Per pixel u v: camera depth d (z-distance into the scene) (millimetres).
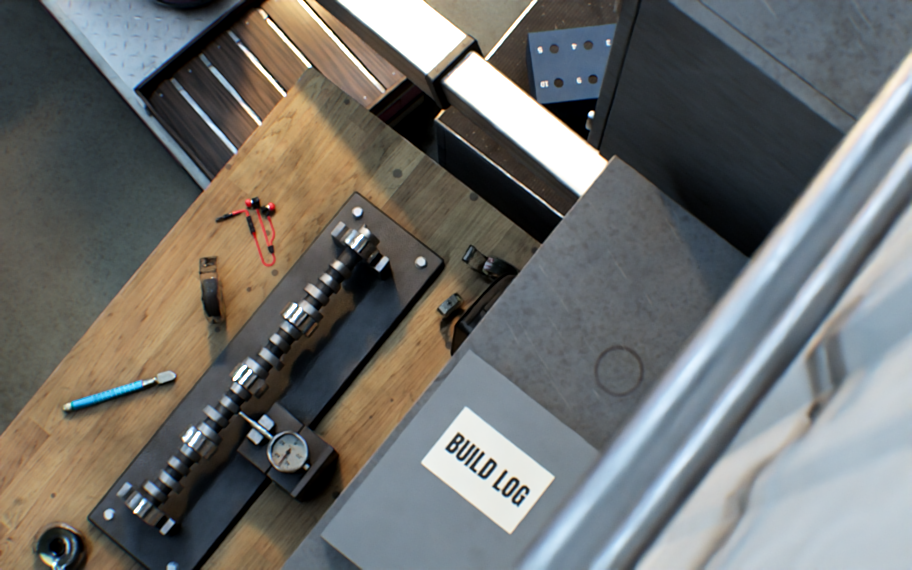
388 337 2561
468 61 2362
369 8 2414
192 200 3523
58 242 3505
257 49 3306
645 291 1904
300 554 1847
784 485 755
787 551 625
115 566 2494
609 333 1895
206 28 3268
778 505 754
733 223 2031
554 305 1901
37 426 2532
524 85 2636
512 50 2646
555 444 1830
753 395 886
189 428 2436
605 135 2088
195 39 3263
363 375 2550
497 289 2254
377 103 3241
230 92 3305
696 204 2070
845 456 633
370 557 1806
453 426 1832
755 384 887
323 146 2616
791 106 1600
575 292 1904
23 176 3531
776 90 1592
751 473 899
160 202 3522
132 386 2532
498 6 3606
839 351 855
